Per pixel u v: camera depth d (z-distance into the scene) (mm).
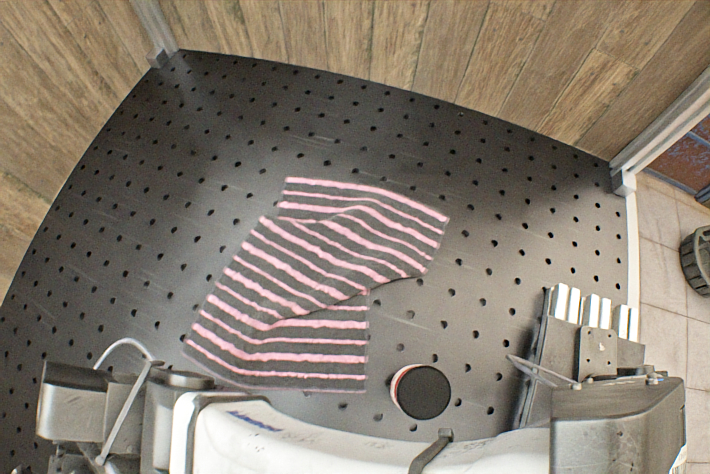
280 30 573
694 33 287
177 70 653
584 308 447
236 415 148
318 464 102
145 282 472
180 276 476
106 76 552
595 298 429
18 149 416
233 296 463
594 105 480
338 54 593
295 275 476
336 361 432
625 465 53
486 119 601
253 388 419
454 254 496
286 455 110
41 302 449
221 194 530
